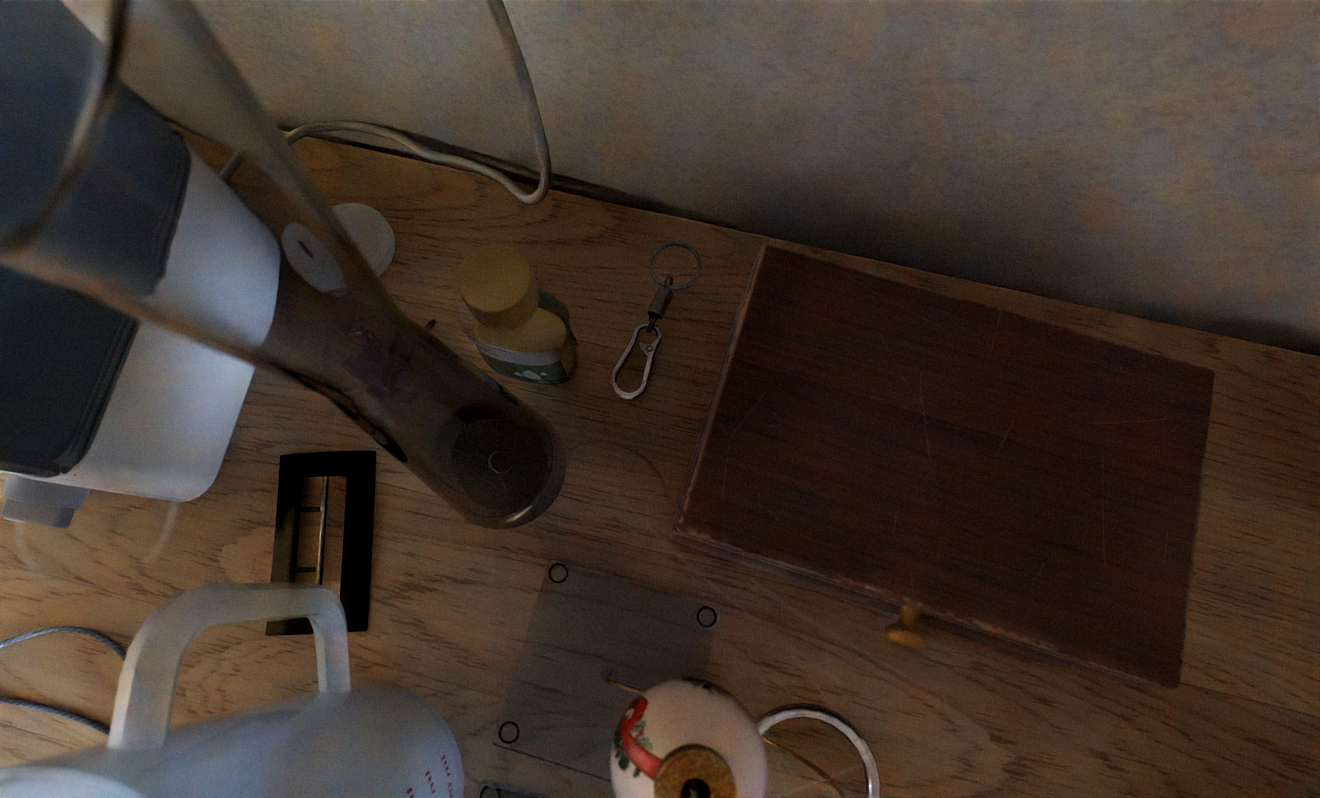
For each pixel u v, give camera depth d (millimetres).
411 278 383
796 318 289
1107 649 255
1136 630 257
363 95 378
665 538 347
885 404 279
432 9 302
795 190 366
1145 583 261
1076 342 286
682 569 343
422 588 340
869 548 264
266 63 371
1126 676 260
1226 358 371
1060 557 264
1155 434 276
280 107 411
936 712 326
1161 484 271
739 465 273
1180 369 283
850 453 274
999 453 274
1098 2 226
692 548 345
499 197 396
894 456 274
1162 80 249
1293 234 308
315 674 330
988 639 300
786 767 320
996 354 285
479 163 397
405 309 378
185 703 326
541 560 344
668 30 281
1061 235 349
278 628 332
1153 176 295
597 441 359
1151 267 356
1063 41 243
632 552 345
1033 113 277
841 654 332
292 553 341
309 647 333
